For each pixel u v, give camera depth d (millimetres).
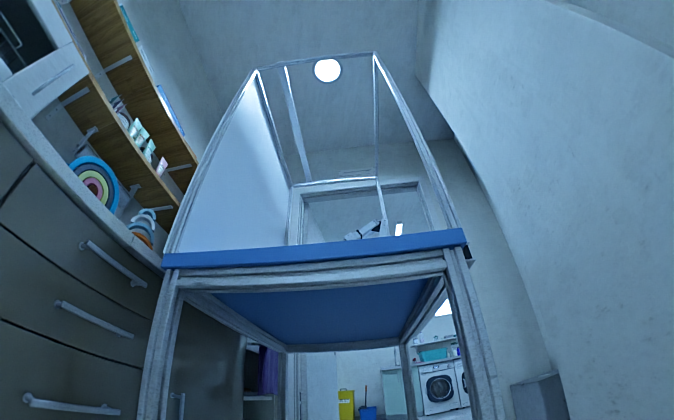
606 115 393
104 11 591
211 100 1845
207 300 545
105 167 453
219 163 759
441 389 3713
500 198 965
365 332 916
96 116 667
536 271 742
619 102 347
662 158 268
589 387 427
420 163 2218
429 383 3463
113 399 317
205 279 434
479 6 787
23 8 256
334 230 3520
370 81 1931
